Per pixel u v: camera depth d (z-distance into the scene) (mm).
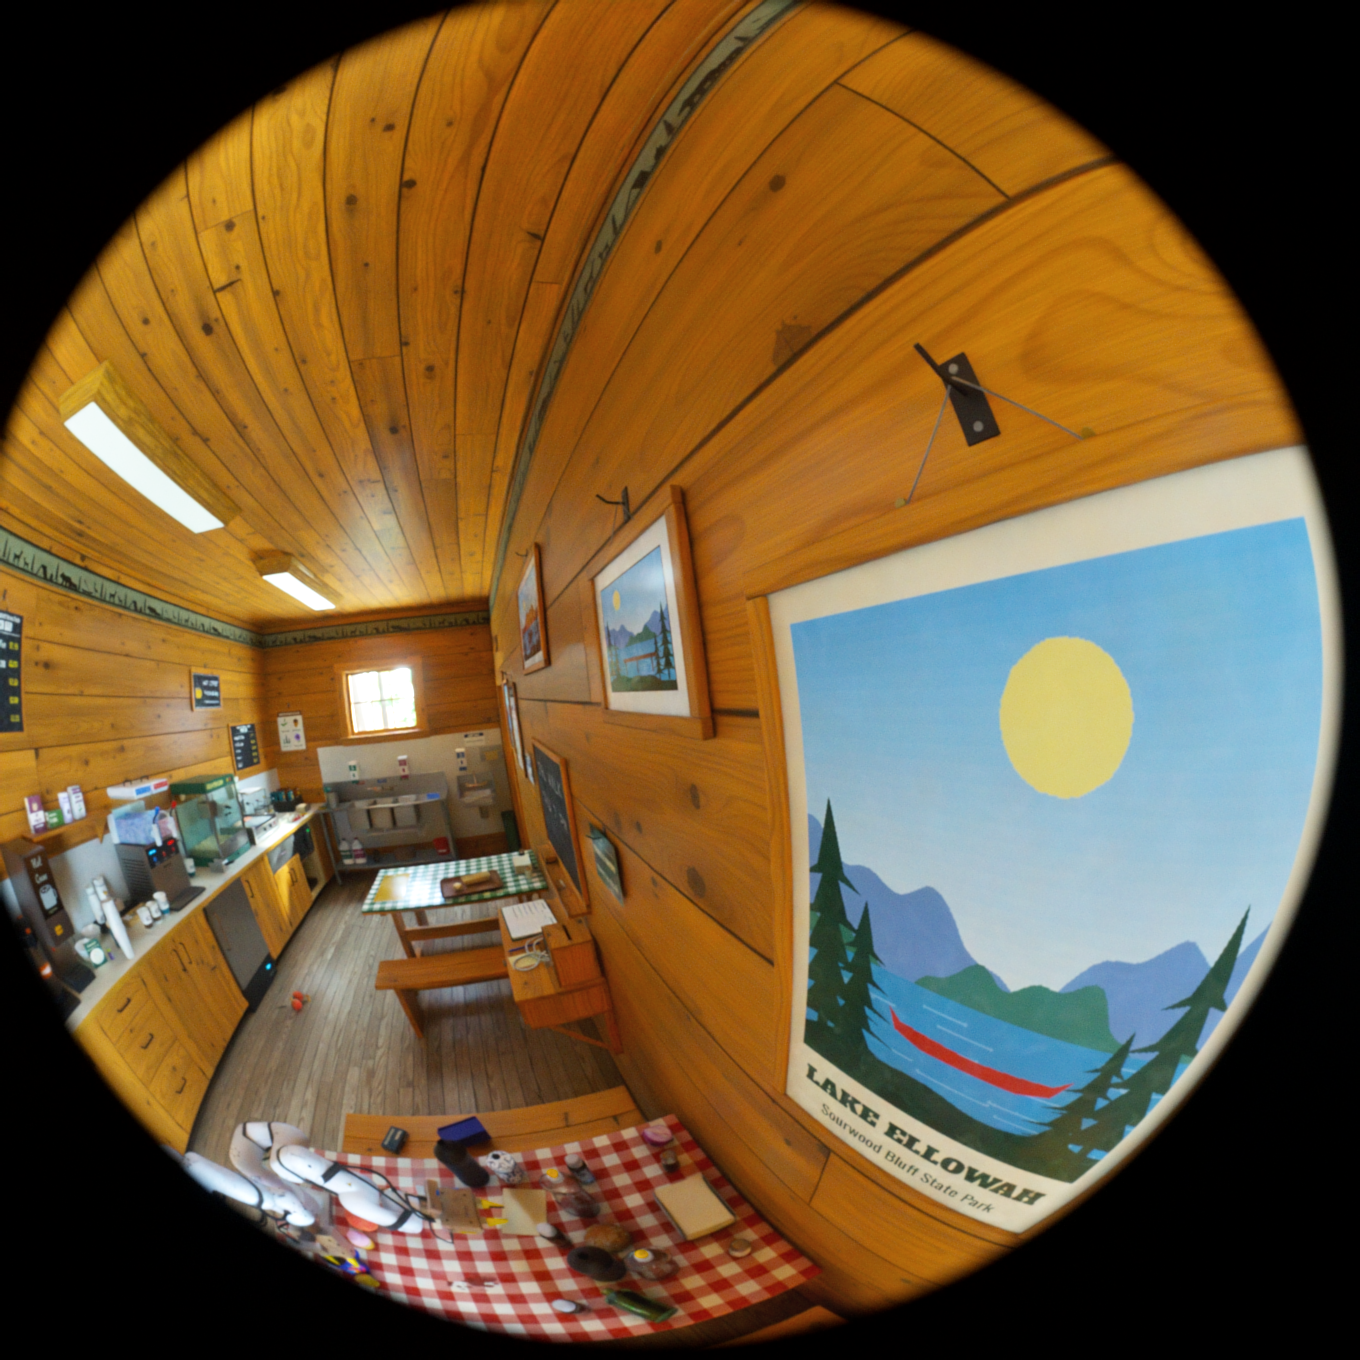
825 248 205
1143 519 85
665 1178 489
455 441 1581
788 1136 321
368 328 805
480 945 2734
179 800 1769
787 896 327
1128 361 67
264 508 1543
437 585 3809
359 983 1992
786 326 270
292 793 3551
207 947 1137
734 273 305
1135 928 77
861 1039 236
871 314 198
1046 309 95
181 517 1086
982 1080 124
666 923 650
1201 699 66
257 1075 760
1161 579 82
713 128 231
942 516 181
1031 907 138
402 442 1471
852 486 254
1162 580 82
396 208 439
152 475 725
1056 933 120
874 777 248
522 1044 1675
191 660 2220
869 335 206
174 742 1850
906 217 135
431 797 4178
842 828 275
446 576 3577
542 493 1240
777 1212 297
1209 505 51
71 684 718
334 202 330
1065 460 111
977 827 178
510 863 2763
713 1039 519
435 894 2235
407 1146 591
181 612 2063
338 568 2723
